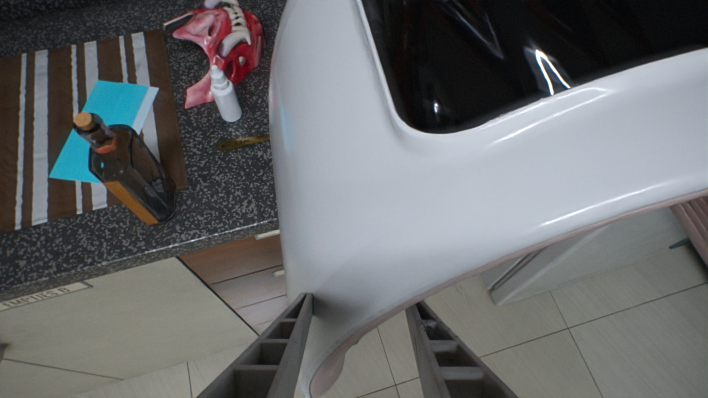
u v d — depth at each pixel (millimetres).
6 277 542
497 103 100
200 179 608
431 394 92
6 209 580
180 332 990
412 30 122
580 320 1441
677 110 88
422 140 107
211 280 764
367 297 114
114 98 658
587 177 88
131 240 567
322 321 136
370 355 1377
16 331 709
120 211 584
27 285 542
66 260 553
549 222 89
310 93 161
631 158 87
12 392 1018
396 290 107
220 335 1120
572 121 94
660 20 97
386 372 1356
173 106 659
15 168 607
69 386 1125
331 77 151
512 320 1435
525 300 1465
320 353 141
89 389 1220
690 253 1552
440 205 104
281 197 196
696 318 1453
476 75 106
